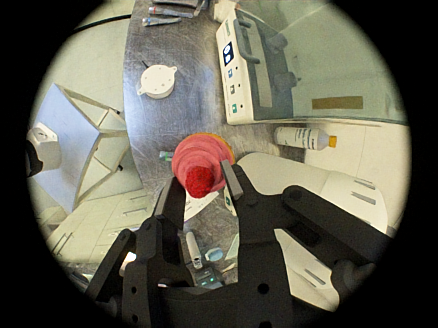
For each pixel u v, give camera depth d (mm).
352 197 68
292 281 368
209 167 74
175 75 187
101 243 274
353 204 63
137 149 190
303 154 385
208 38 186
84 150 214
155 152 209
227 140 279
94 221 398
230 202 242
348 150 217
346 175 101
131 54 128
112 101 661
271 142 360
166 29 137
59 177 154
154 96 169
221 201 316
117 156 798
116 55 522
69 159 180
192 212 234
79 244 197
